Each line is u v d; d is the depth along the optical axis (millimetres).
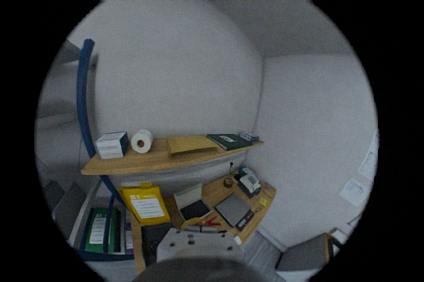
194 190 490
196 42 273
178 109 414
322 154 266
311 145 375
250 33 326
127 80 206
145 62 214
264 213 418
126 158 198
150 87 288
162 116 381
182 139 381
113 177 285
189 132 507
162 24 126
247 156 1079
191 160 290
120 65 148
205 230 80
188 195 464
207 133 588
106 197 248
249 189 611
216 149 408
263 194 625
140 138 237
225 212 439
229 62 439
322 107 234
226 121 647
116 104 217
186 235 61
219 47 347
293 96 478
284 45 262
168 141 343
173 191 623
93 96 118
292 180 519
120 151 186
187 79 368
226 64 436
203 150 361
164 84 319
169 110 390
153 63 238
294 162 530
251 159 1022
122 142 202
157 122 377
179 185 634
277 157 710
